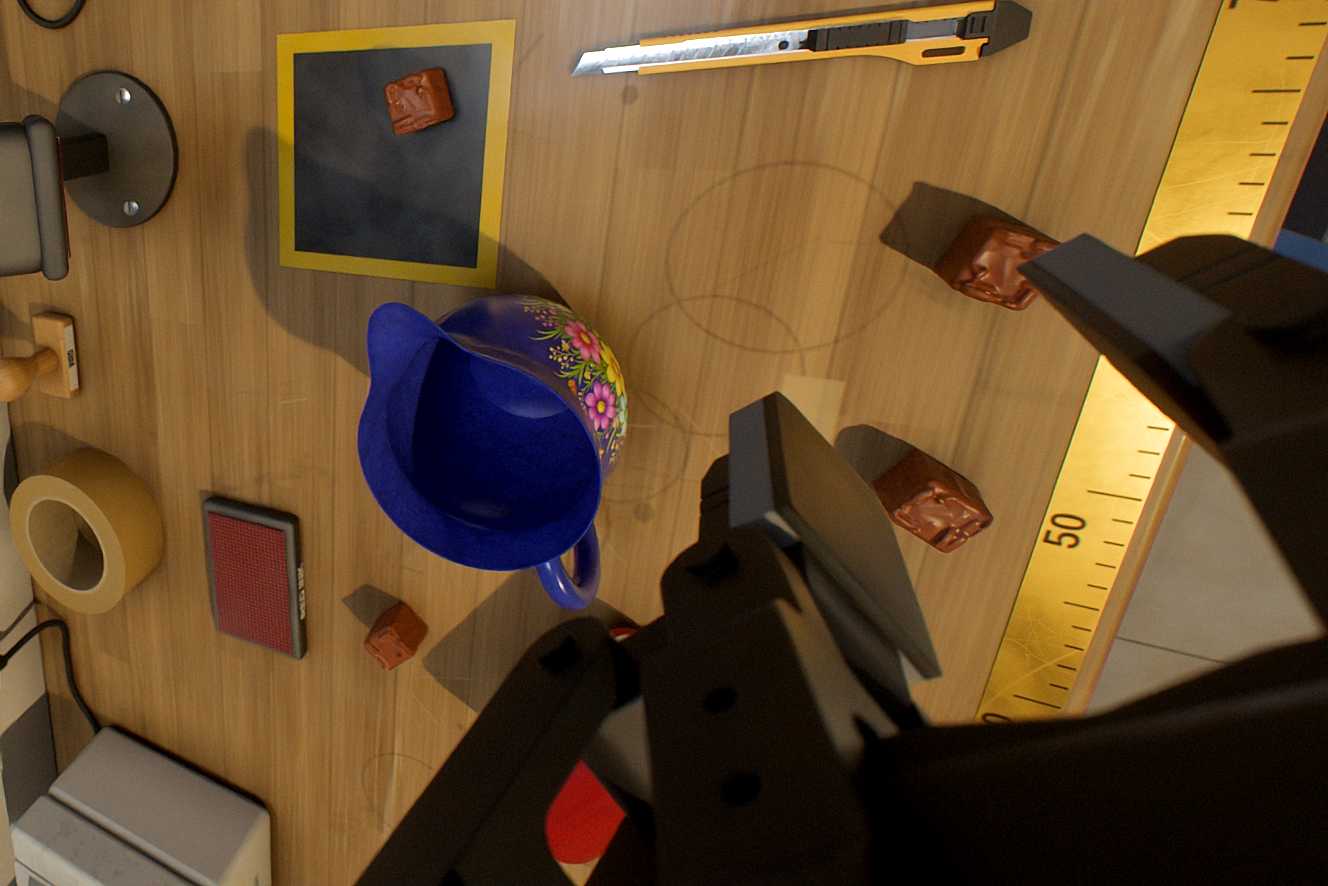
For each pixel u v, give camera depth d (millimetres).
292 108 435
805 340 338
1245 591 938
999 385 308
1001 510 319
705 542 83
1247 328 57
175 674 633
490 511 364
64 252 333
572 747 78
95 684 697
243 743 613
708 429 369
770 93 320
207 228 489
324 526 508
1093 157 277
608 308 377
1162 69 262
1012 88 282
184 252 505
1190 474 934
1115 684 1029
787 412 107
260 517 521
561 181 372
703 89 332
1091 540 306
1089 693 322
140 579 587
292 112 435
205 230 491
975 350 309
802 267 331
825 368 337
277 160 450
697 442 373
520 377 407
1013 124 285
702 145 338
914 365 321
